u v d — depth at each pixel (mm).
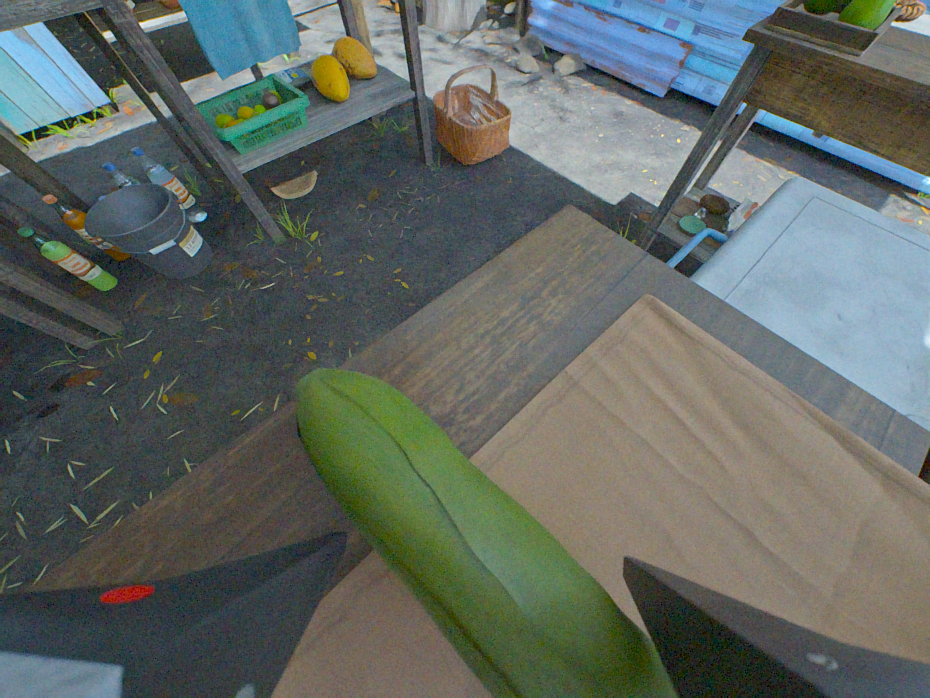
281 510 109
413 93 1384
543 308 148
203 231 1448
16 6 658
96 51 2361
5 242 1164
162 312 1238
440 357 136
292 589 65
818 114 721
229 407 1057
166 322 1216
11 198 1565
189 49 2361
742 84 774
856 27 613
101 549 103
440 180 1614
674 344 138
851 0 632
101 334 1191
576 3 2067
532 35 2231
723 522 106
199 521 107
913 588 97
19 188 1602
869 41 611
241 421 1035
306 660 89
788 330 379
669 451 116
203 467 115
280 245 1404
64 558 857
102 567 101
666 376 131
